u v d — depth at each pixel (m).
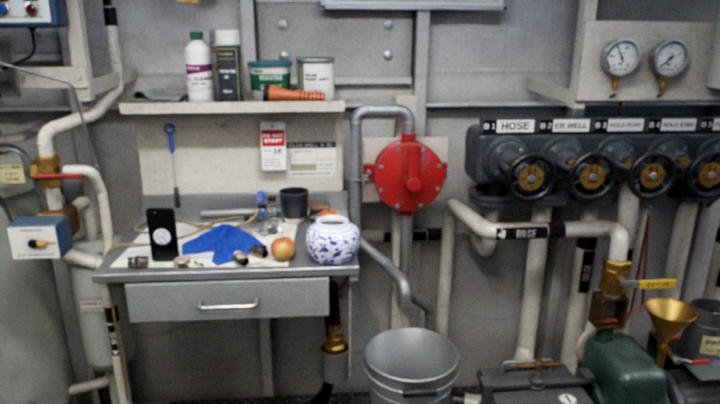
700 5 1.857
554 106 1.955
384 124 1.922
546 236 1.580
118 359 1.581
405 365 1.699
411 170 1.537
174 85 1.820
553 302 2.126
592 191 1.729
